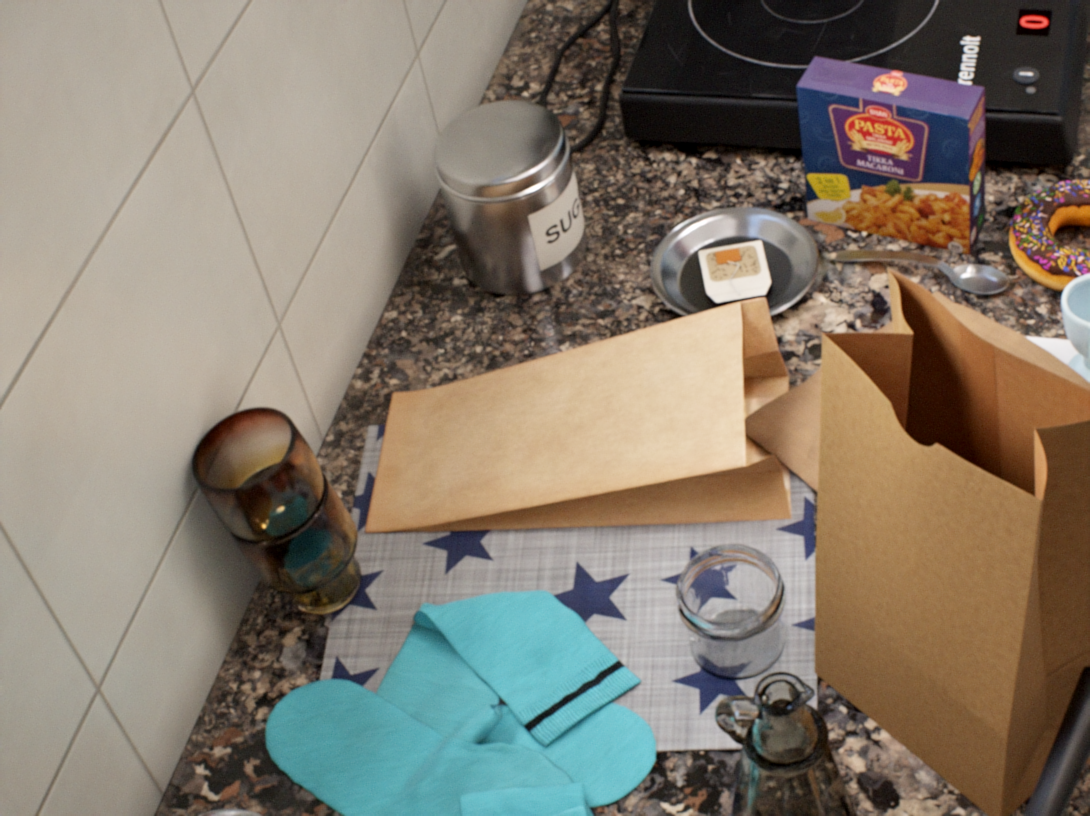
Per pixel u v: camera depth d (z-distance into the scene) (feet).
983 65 4.596
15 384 3.120
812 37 4.787
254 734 3.829
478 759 3.628
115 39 3.315
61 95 3.166
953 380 3.169
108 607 3.484
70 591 3.349
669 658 3.779
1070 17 4.698
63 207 3.210
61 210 3.205
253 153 3.884
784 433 4.086
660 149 4.895
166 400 3.630
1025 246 4.286
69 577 3.341
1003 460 3.188
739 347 4.025
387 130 4.555
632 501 4.039
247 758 3.790
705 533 3.984
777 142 4.741
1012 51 4.616
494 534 4.081
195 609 3.825
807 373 4.260
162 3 3.460
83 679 3.417
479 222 4.434
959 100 4.172
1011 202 4.535
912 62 4.650
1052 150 4.507
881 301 4.378
